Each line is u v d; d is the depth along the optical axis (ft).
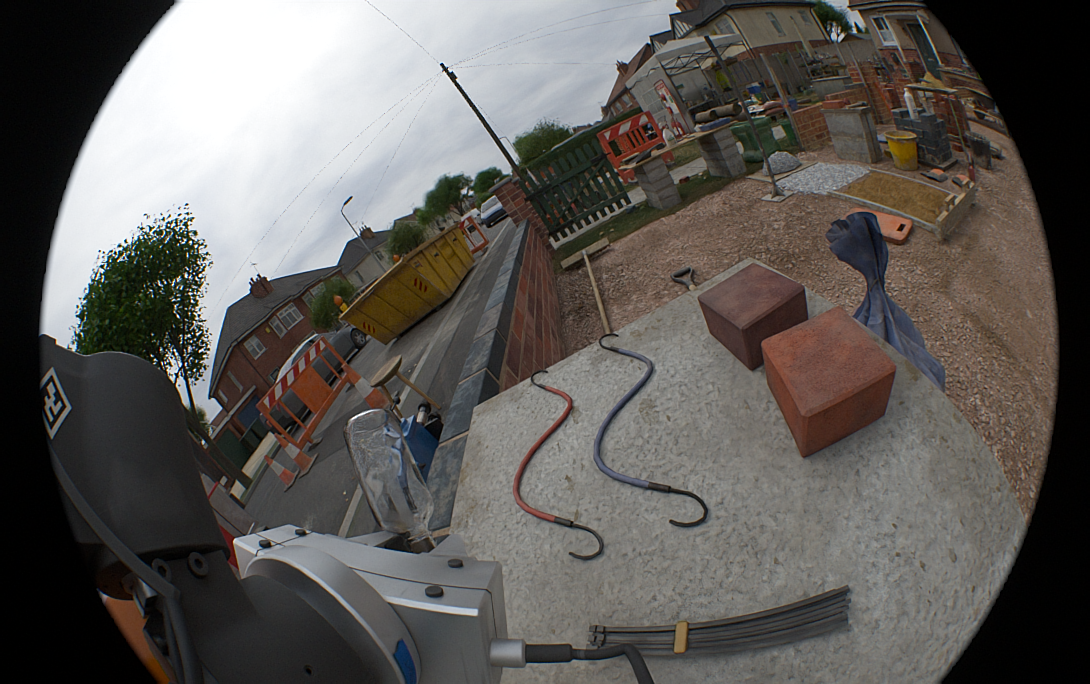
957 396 1.084
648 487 0.942
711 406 1.053
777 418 0.847
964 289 1.324
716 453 0.904
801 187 5.371
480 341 3.253
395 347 16.202
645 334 1.616
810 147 6.871
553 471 1.249
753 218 5.614
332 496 6.615
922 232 2.245
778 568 0.527
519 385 1.931
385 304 14.911
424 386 8.643
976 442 0.233
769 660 0.353
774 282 1.004
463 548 0.479
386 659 0.168
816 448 0.664
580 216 11.501
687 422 1.067
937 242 1.930
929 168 2.534
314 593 0.181
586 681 0.533
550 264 10.015
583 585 0.797
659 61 17.306
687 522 0.789
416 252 14.477
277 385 10.932
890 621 0.195
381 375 6.357
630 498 0.965
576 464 1.213
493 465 1.479
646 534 0.832
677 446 1.016
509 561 0.997
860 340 0.607
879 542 0.370
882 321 1.292
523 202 10.628
